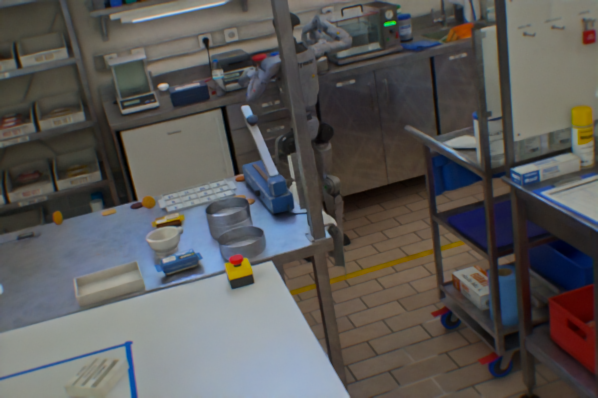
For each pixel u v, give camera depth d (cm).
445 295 335.9
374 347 335.2
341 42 401.1
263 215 271.5
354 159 452.2
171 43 457.6
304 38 417.7
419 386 305.2
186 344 196.9
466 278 323.8
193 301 217.4
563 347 261.1
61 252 270.7
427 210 456.9
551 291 314.9
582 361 251.3
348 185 456.5
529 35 235.5
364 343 339.3
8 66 401.2
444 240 417.6
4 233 450.3
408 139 458.2
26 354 205.5
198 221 276.2
